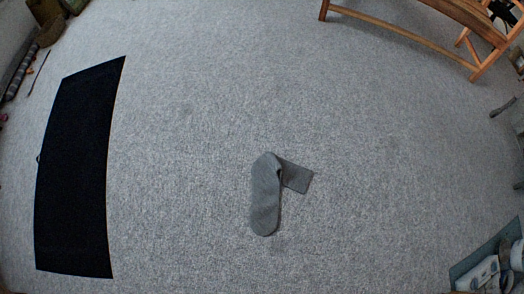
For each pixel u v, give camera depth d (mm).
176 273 524
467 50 1280
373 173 732
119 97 793
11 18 595
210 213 627
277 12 1138
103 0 1229
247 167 708
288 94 860
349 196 688
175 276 519
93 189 600
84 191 589
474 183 737
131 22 1054
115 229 554
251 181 687
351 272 569
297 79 901
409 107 894
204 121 773
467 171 764
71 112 733
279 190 673
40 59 898
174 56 920
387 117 853
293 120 806
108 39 977
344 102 867
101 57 905
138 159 679
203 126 764
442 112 908
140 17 1078
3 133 608
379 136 806
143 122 749
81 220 538
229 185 674
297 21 1108
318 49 1007
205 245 578
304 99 855
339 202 676
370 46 1070
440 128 859
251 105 821
